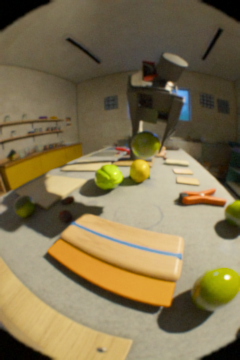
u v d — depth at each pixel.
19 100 1.261
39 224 0.218
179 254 0.131
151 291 0.093
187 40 0.761
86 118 3.066
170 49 1.160
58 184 0.402
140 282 0.107
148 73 0.223
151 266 0.121
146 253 0.141
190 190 0.350
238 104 1.696
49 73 1.629
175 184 0.397
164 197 0.323
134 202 0.308
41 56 0.905
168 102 0.187
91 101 2.826
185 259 0.143
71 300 0.085
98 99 2.762
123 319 0.068
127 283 0.106
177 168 0.566
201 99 2.103
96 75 2.365
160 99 0.187
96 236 0.172
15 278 0.077
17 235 0.172
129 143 0.616
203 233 0.186
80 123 3.170
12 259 0.114
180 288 0.100
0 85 0.708
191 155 2.185
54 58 1.139
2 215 0.220
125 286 0.102
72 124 2.980
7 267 0.088
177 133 2.635
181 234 0.194
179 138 2.661
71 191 0.364
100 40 0.956
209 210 0.247
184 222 0.223
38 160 1.576
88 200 0.322
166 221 0.233
